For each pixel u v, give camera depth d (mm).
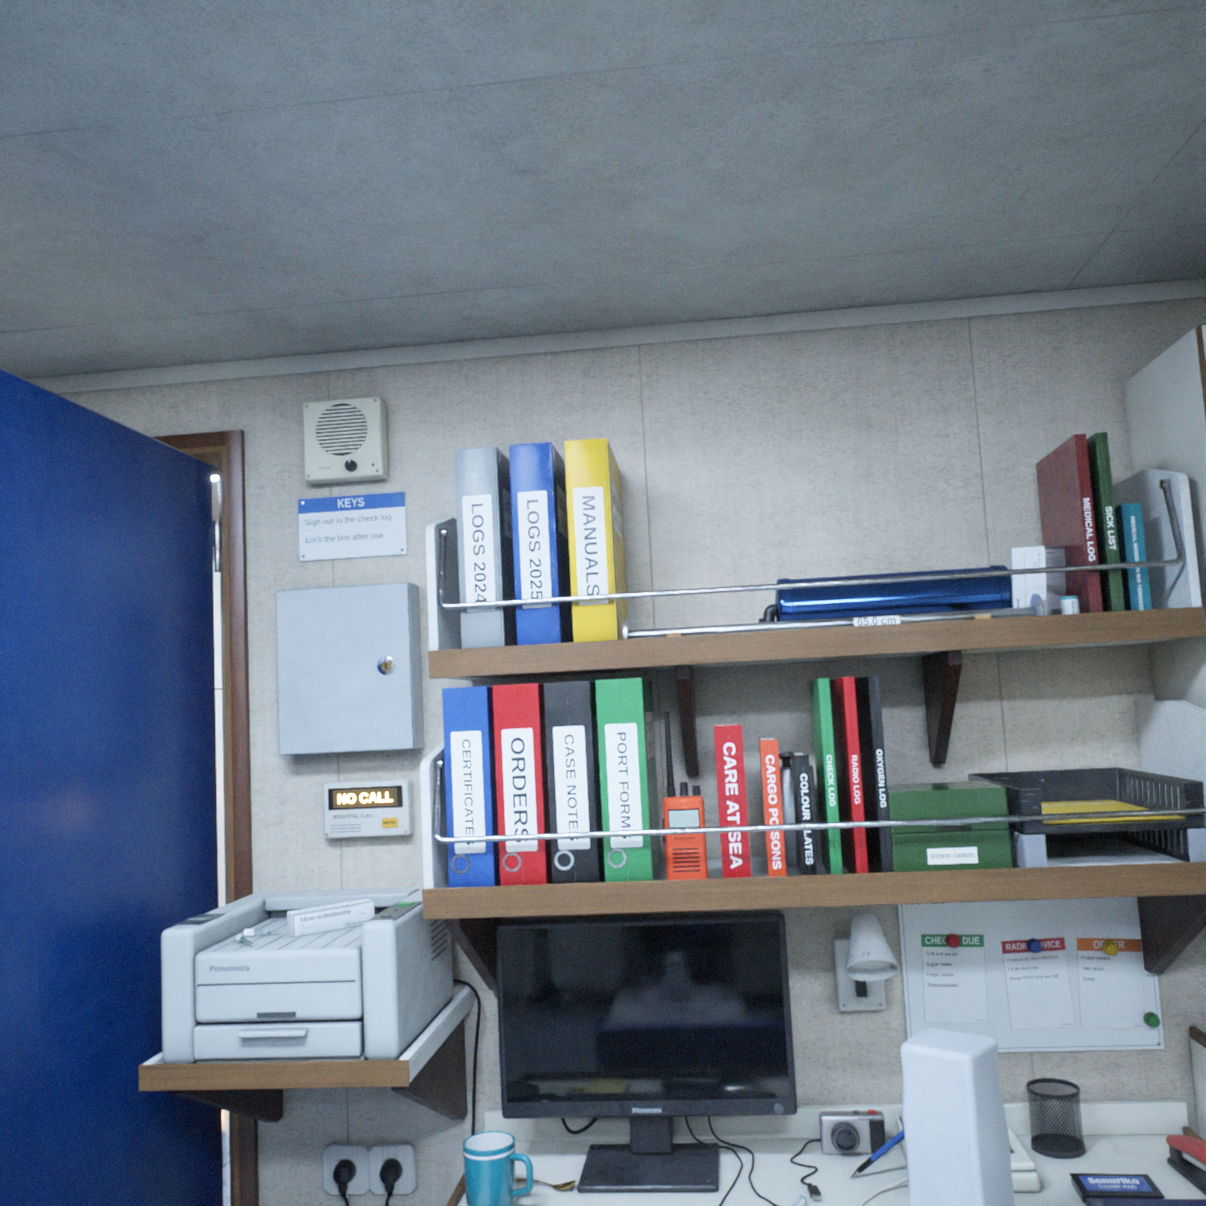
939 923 1911
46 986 1530
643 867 1650
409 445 2098
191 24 1113
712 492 2028
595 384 2070
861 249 1763
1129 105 1363
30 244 1593
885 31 1185
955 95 1320
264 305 1871
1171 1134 1825
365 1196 1978
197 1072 1604
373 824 2006
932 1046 1399
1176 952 1758
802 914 1942
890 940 1923
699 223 1637
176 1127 1854
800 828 1606
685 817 1676
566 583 1876
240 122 1299
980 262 1842
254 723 2080
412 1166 1961
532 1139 1932
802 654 1706
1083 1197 1599
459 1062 1934
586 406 2068
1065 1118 1843
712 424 2040
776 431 2026
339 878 2036
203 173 1414
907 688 1959
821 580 1872
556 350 2079
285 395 2134
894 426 2004
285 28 1127
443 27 1139
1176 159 1511
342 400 2072
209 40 1141
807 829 1607
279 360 2135
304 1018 1618
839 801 1812
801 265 1816
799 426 2022
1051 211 1657
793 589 1861
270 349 2092
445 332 2048
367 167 1420
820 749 1708
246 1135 1996
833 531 1998
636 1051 1794
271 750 2072
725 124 1359
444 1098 1825
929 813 1624
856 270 1850
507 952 1831
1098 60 1261
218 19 1108
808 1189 1673
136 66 1179
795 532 2005
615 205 1564
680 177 1490
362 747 1980
